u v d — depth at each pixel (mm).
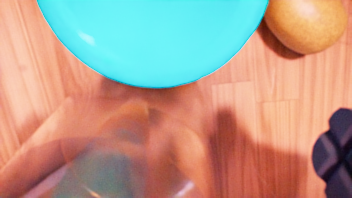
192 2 129
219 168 287
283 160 280
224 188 294
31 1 243
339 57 246
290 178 286
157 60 135
